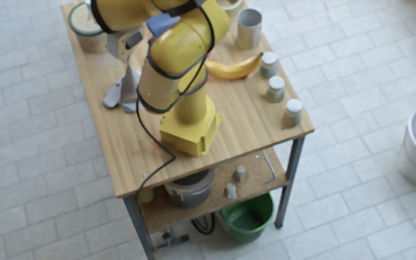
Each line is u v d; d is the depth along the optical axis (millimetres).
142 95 1065
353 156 2167
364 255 1954
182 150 1333
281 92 1384
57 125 2274
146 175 1307
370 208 2049
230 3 1599
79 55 1508
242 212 2046
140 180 1300
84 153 2200
